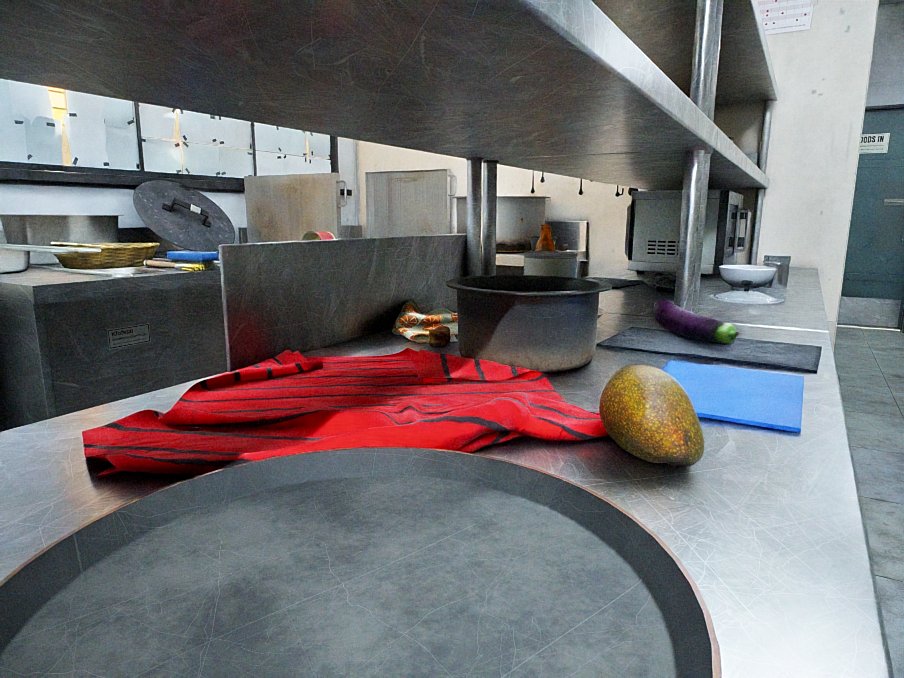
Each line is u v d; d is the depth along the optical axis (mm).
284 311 859
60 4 352
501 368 761
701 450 484
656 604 313
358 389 699
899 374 4135
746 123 2529
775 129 2481
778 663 278
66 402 1404
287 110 704
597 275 2112
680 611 294
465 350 825
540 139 957
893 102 5382
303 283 887
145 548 363
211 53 457
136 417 576
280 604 312
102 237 1946
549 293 737
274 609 308
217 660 272
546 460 509
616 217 2860
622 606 312
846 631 300
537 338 765
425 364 811
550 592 323
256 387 706
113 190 2338
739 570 351
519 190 3080
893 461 2655
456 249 1267
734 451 530
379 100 640
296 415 560
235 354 792
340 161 3441
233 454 502
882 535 2035
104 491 447
